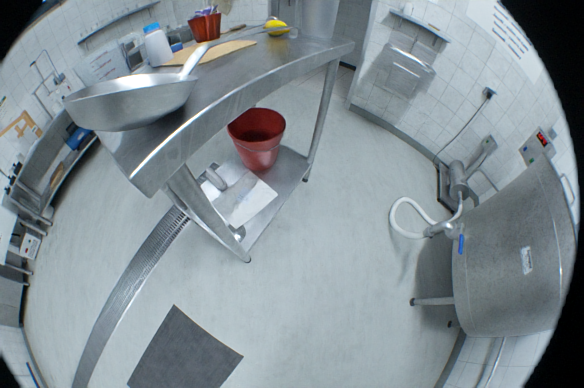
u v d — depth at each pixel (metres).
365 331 0.746
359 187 1.144
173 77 0.160
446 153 1.114
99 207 1.086
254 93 0.198
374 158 1.270
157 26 0.176
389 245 0.961
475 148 0.807
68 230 0.975
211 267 0.921
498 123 0.455
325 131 1.388
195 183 0.254
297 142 1.320
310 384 0.622
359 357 0.676
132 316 0.751
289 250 0.966
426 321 0.711
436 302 0.573
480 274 0.338
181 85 0.107
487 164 0.766
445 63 0.553
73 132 1.003
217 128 0.184
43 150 0.786
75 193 1.167
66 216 1.042
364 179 1.175
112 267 0.878
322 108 0.639
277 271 0.916
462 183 0.851
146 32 0.173
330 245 0.974
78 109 0.059
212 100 0.160
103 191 1.158
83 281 0.795
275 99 1.610
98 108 0.068
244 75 0.188
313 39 0.322
